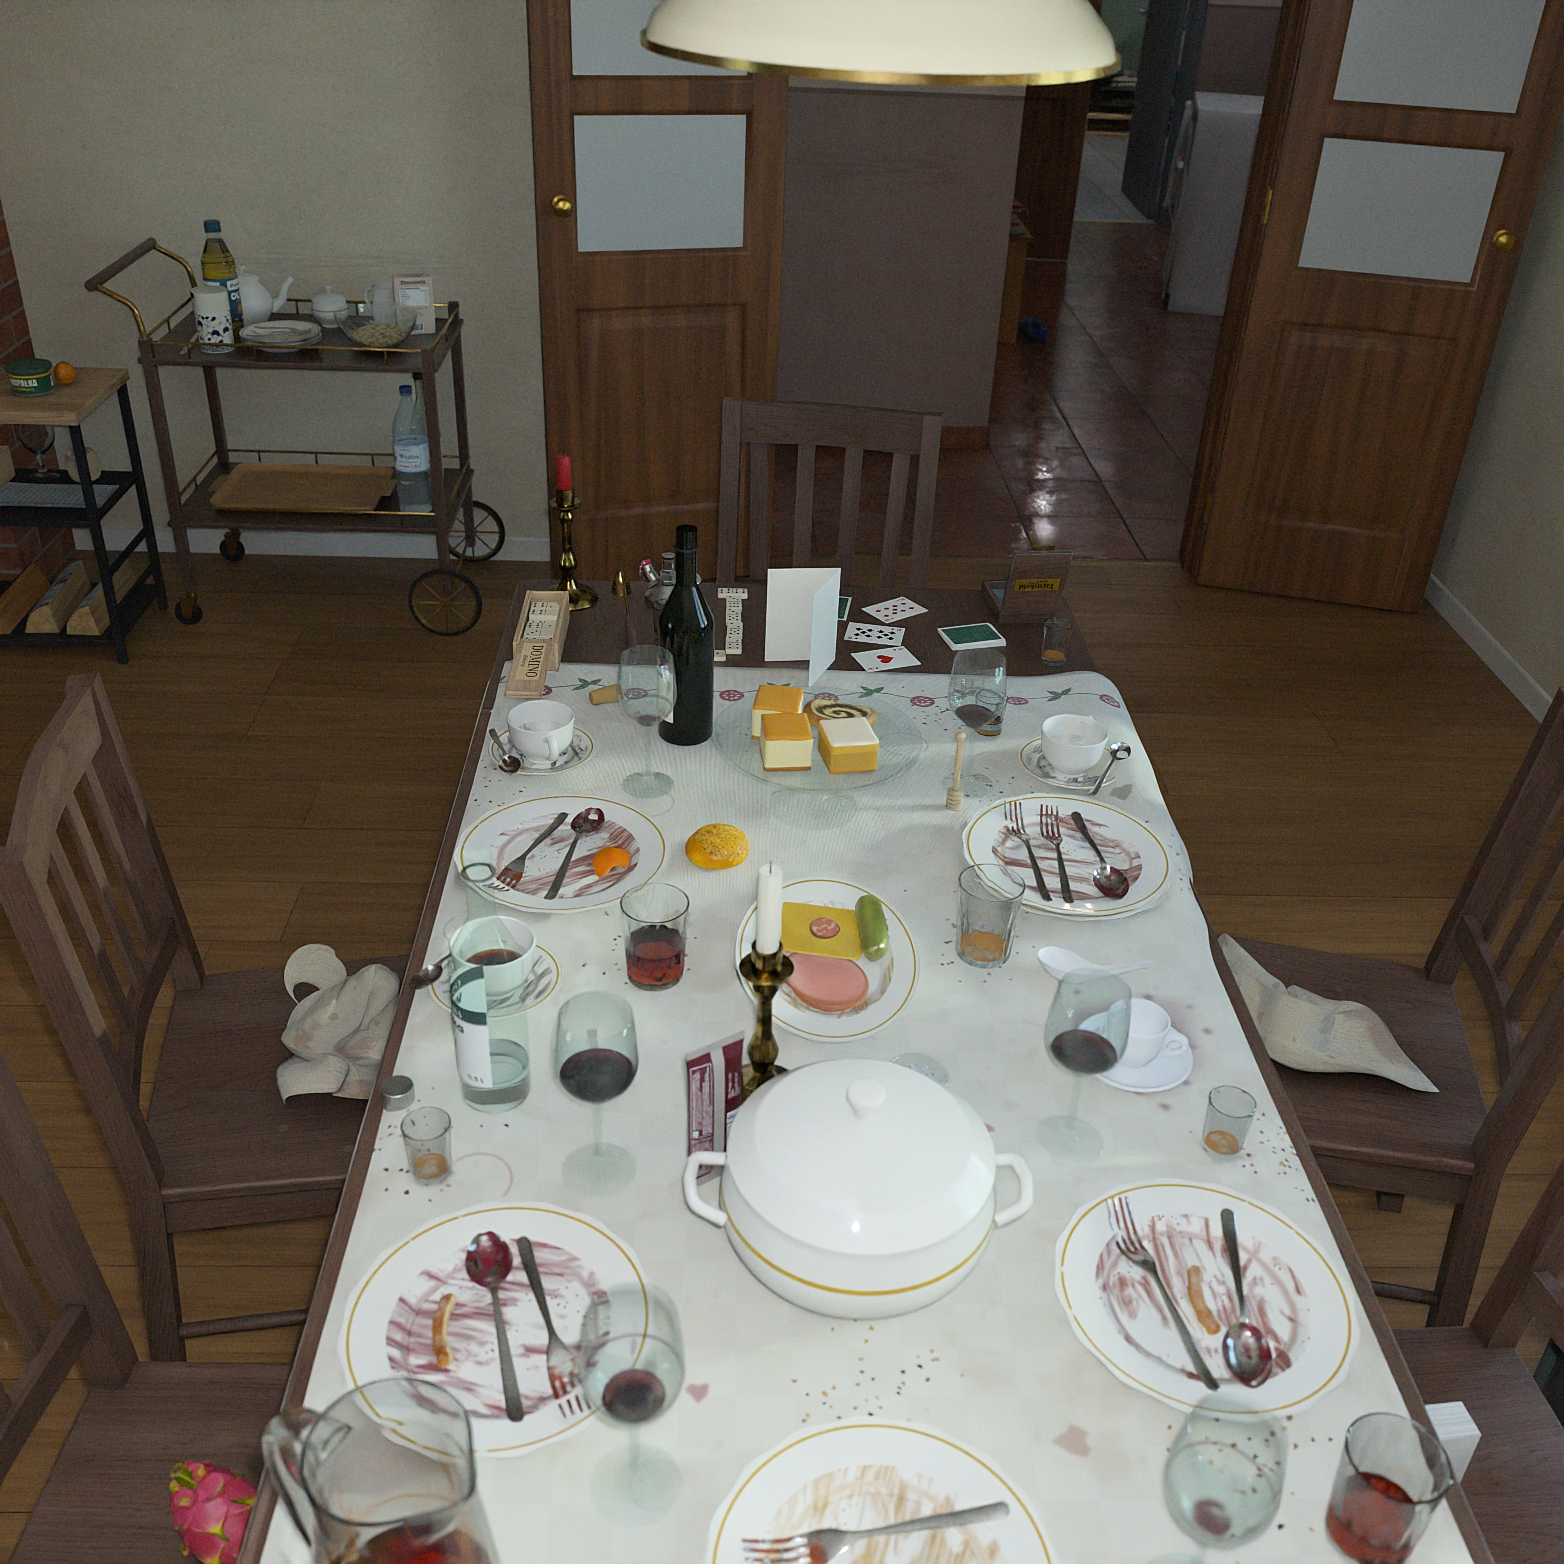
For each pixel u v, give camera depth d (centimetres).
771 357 407.0
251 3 365.9
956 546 465.2
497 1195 136.5
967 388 531.1
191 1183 176.5
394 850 315.2
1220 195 688.7
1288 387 413.1
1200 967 168.3
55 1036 263.3
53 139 380.2
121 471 387.0
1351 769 359.9
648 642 231.6
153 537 395.2
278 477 410.3
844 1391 120.8
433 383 366.5
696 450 414.4
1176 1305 128.5
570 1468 113.9
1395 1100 196.8
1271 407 417.5
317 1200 181.4
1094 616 426.4
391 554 440.4
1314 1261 131.2
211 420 411.2
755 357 405.7
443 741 353.5
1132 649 409.6
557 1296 126.7
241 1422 150.5
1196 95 710.7
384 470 414.7
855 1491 112.6
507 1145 141.2
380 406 418.3
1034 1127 146.3
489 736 205.2
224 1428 149.9
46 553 417.0
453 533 438.5
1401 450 414.2
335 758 345.1
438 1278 127.2
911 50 109.5
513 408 419.9
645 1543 109.2
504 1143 141.4
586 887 175.9
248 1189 177.1
